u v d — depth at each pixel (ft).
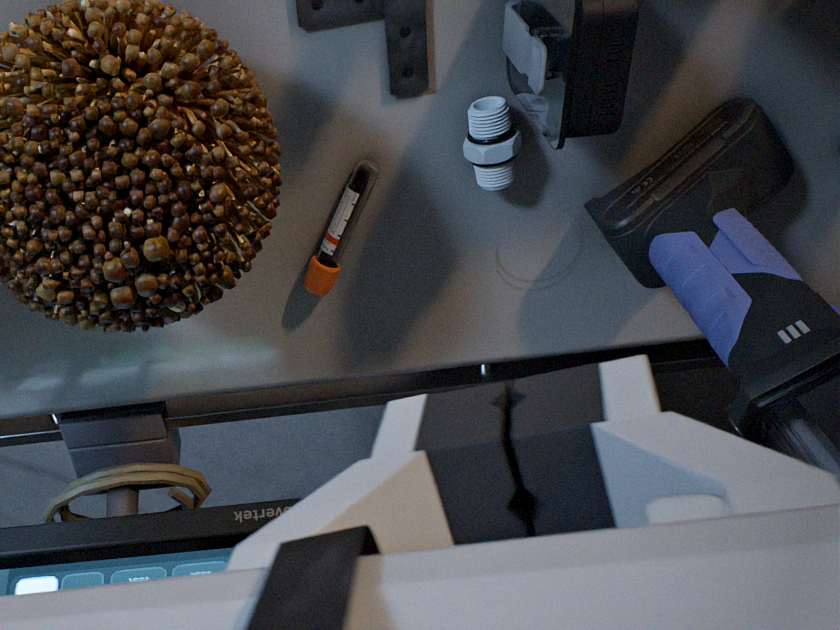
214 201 1.209
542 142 1.559
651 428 0.288
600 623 0.178
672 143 1.555
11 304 1.774
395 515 0.319
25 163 1.166
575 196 1.616
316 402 1.985
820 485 0.231
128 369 1.860
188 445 5.472
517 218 1.643
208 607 0.230
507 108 1.468
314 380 1.873
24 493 5.735
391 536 0.318
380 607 0.206
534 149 1.567
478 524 0.335
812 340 1.136
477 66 1.486
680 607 0.174
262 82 1.509
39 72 1.150
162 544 1.867
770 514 0.193
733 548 0.184
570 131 1.239
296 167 1.595
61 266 1.241
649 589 0.181
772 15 1.430
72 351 1.837
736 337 1.238
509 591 0.195
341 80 1.504
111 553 1.873
